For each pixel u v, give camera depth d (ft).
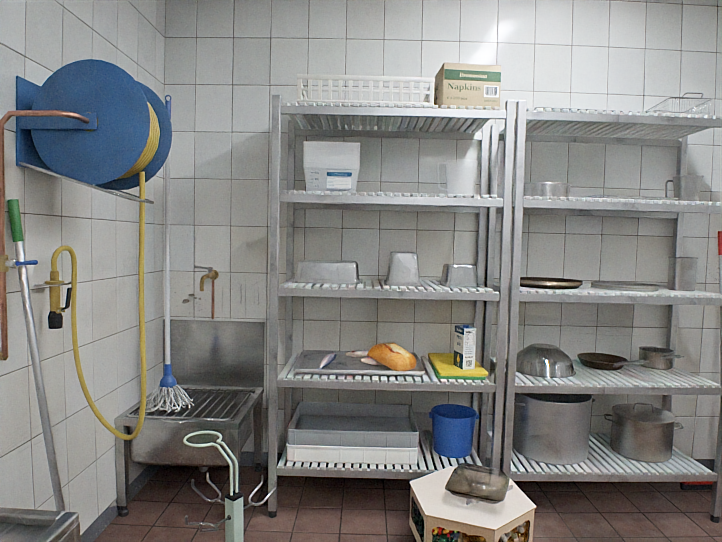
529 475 7.320
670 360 8.045
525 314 8.829
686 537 6.952
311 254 8.801
